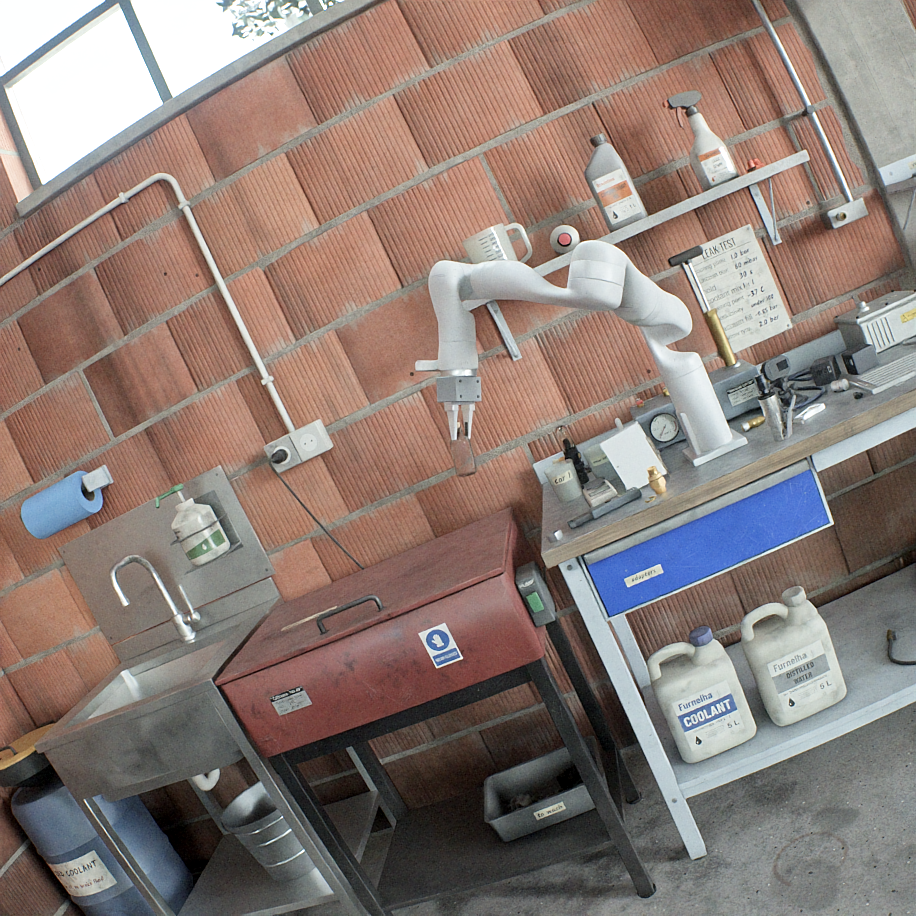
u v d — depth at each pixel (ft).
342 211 6.950
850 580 7.210
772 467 5.043
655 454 5.570
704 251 6.693
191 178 7.006
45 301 7.407
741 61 6.299
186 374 7.424
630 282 4.573
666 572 5.390
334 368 7.267
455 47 6.532
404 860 6.553
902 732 5.999
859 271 6.590
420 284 7.034
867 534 7.096
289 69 6.706
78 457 7.730
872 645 6.135
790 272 6.665
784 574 7.262
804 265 6.636
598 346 6.989
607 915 5.722
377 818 8.295
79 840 7.068
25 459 7.805
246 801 7.382
